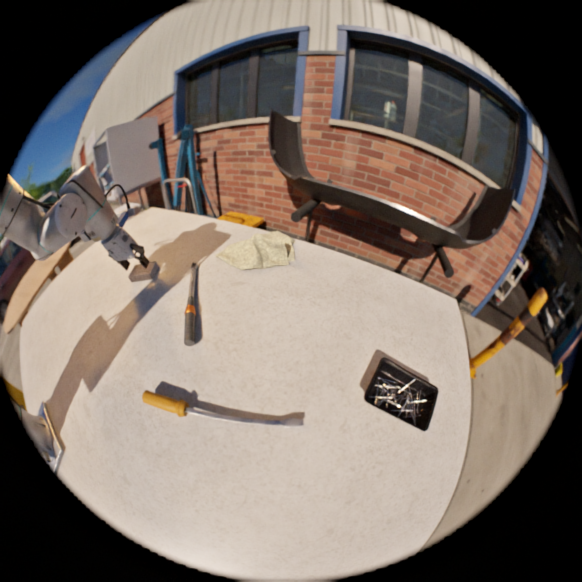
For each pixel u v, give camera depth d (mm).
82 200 185
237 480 176
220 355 355
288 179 1143
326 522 109
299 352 374
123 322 373
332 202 1127
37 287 391
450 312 467
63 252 685
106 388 234
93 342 303
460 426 201
